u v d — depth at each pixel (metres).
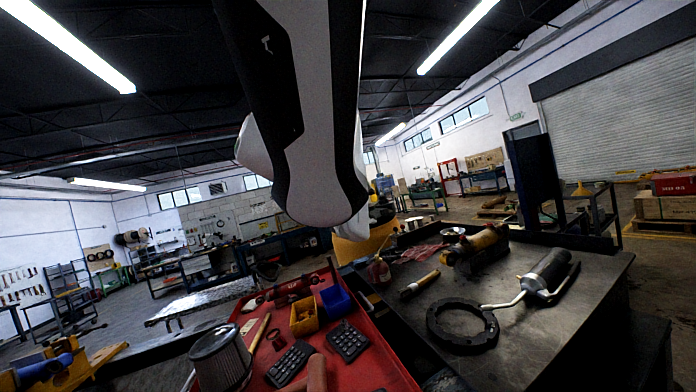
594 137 3.848
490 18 3.611
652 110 3.012
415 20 3.267
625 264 0.487
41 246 4.236
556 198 1.045
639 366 0.400
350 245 1.999
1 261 3.417
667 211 1.703
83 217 5.584
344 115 0.095
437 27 3.605
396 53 4.082
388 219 2.042
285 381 0.439
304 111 0.090
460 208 5.523
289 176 0.129
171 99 3.578
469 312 0.512
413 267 0.869
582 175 4.187
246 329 0.709
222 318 0.844
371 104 6.503
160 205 7.461
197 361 0.396
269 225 4.975
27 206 4.122
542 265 0.535
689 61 2.541
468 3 2.583
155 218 7.296
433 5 3.035
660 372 0.447
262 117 0.094
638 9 2.849
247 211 4.889
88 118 2.956
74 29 1.868
